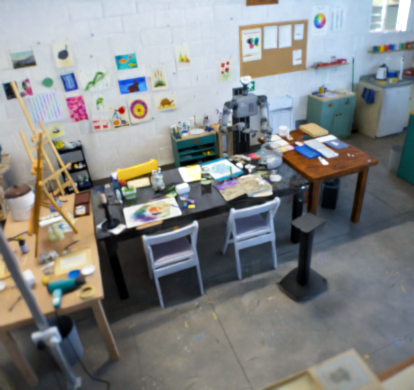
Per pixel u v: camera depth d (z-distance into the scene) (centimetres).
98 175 496.5
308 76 544.3
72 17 394.0
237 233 316.6
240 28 468.9
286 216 409.0
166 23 434.5
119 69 437.1
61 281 227.4
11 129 426.5
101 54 424.7
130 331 285.9
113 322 294.9
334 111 544.4
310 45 520.3
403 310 283.2
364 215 400.5
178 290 321.0
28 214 305.4
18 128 429.0
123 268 351.6
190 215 294.3
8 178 453.0
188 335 279.0
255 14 469.0
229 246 369.2
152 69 452.4
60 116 437.1
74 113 443.0
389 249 348.4
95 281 236.2
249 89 517.5
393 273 320.0
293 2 479.6
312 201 348.3
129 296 318.9
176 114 495.3
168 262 293.7
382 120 561.7
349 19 522.4
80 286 233.0
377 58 575.5
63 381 249.6
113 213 302.6
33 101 419.0
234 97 412.6
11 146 435.9
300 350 260.6
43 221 303.0
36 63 400.1
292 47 509.8
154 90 468.5
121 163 500.4
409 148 437.0
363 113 591.9
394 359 246.4
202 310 299.5
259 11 469.0
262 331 277.5
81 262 252.8
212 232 392.0
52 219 304.7
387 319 277.2
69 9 388.9
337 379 151.5
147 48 440.7
